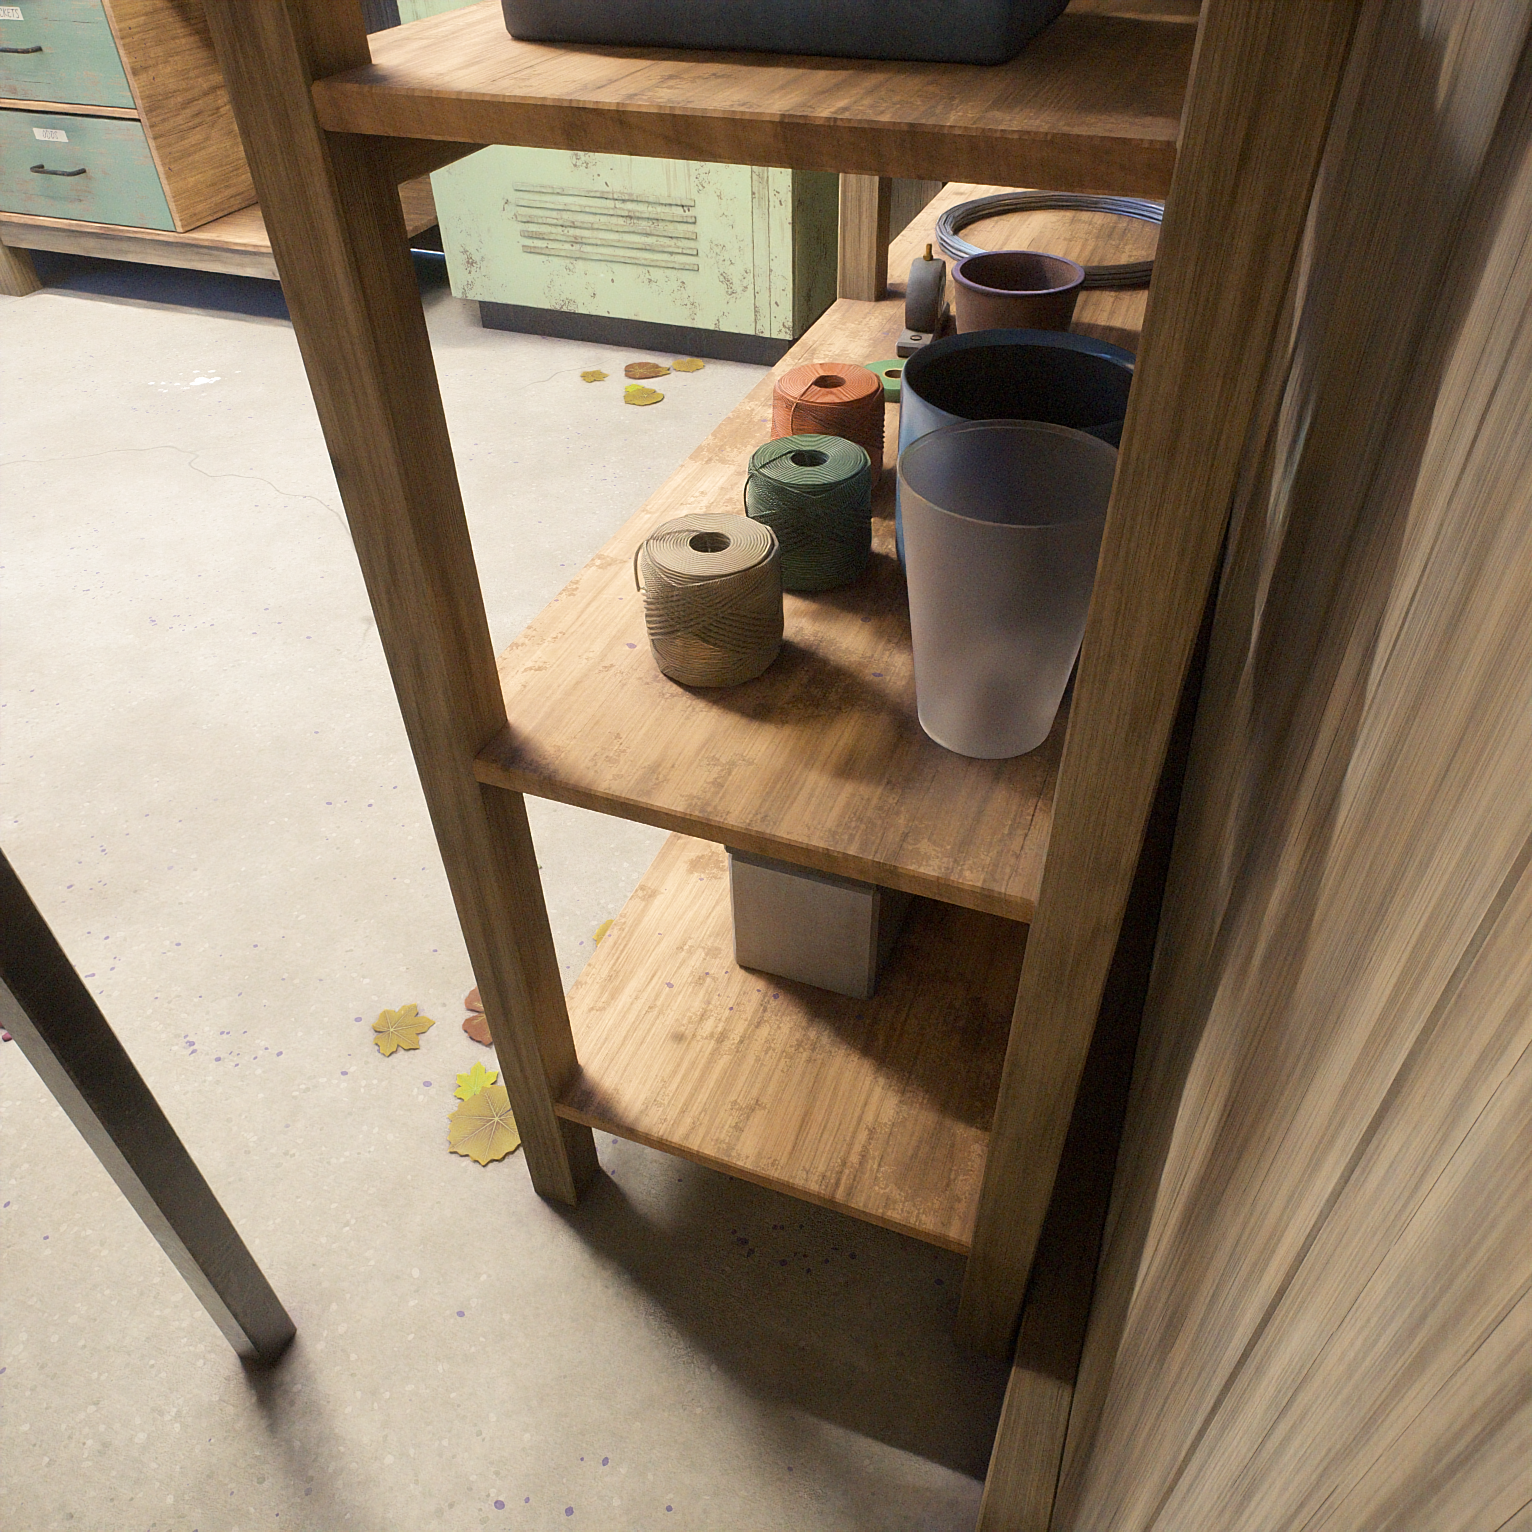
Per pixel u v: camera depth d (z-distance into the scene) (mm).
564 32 530
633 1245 1022
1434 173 478
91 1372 949
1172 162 387
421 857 1388
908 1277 997
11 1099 1145
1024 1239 819
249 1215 1049
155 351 2605
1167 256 404
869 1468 886
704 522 760
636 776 700
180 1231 809
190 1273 858
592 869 1369
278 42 472
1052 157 399
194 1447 905
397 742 1552
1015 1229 816
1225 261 399
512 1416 918
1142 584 483
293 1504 874
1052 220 1510
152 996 1238
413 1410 923
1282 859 452
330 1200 1059
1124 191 398
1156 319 418
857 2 481
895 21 480
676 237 2330
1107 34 529
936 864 641
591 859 1381
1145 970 1130
